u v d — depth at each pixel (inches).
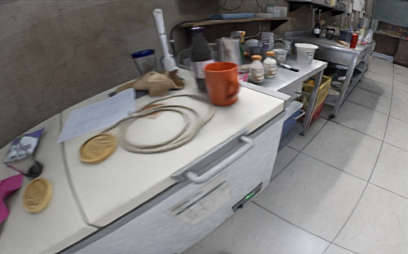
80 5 14.80
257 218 34.81
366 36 70.18
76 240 6.04
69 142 13.46
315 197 38.86
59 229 5.60
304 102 57.09
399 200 33.37
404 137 54.92
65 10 13.46
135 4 21.50
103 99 21.29
